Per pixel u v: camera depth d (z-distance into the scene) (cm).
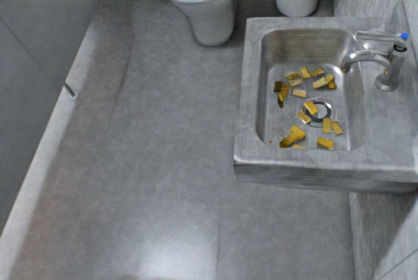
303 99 95.3
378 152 72.4
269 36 94.3
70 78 204.9
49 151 180.2
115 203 162.0
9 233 159.5
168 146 174.8
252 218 152.1
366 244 119.5
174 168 168.2
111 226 156.5
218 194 159.3
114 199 163.0
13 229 160.3
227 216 153.6
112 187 166.3
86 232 156.2
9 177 150.6
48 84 174.3
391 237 92.7
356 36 69.8
